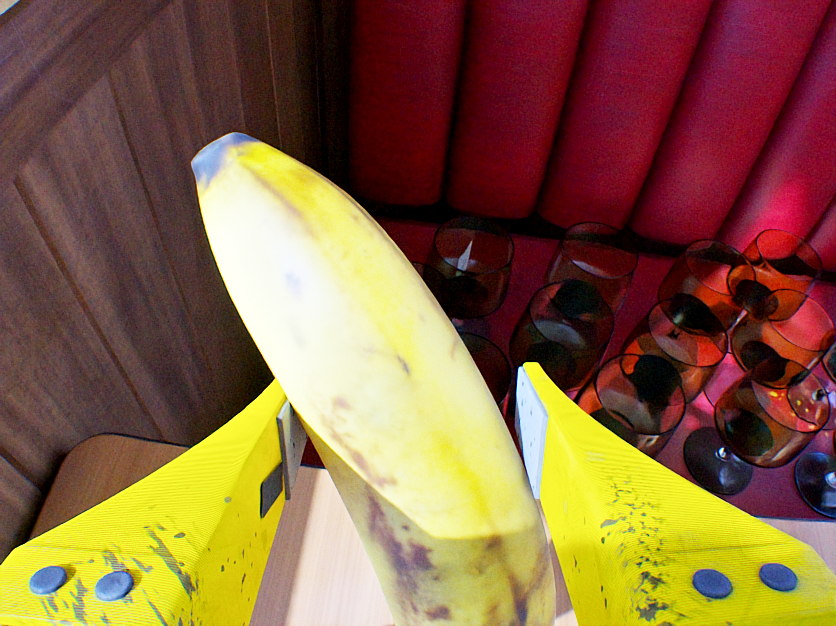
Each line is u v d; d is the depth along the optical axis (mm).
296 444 121
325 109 893
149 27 337
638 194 797
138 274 377
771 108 663
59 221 282
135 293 376
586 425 102
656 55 635
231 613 77
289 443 114
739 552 67
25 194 253
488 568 115
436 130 745
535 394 118
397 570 118
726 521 73
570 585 90
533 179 782
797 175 717
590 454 92
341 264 105
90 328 325
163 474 86
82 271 310
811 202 743
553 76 673
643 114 689
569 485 92
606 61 651
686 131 705
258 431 101
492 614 119
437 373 109
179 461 90
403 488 110
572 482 91
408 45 660
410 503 110
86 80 281
